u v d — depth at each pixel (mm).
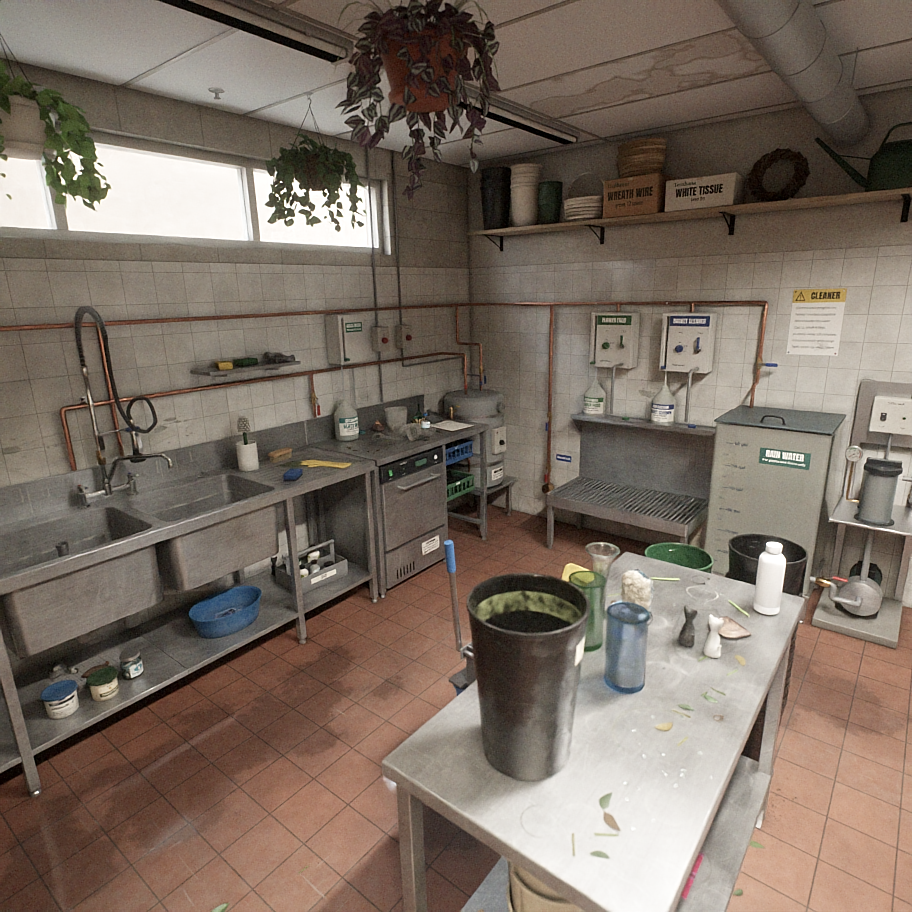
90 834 2105
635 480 4303
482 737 1276
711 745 1295
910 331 3146
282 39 2070
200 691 2844
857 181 2980
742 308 3619
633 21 2137
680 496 4107
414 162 1921
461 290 4760
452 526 4751
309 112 3113
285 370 3568
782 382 3574
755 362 3641
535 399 4685
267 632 3010
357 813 2159
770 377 3608
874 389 3251
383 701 2742
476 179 4578
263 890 1891
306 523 3870
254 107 3012
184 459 3145
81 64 2418
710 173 3569
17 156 2065
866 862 1939
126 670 2609
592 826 1107
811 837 2028
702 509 4031
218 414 3270
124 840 2078
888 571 3454
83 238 2702
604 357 4108
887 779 2257
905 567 3352
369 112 1527
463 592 3710
